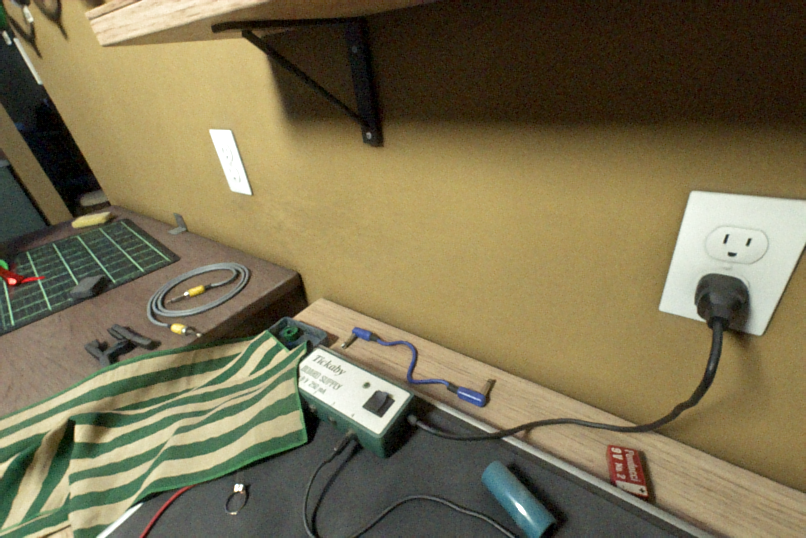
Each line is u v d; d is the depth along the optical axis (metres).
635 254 0.330
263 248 0.750
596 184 0.322
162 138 0.790
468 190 0.402
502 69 0.324
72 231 1.037
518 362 0.478
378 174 0.469
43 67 1.015
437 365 0.512
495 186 0.381
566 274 0.380
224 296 0.642
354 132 0.460
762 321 0.293
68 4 0.754
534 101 0.321
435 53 0.353
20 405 0.483
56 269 0.825
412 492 0.338
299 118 0.507
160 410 0.492
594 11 0.269
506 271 0.422
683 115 0.266
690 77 0.255
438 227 0.452
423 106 0.387
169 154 0.807
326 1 0.233
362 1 0.257
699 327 0.327
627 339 0.373
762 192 0.261
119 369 0.505
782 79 0.231
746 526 0.318
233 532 0.327
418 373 0.503
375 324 0.603
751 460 0.356
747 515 0.324
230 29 0.277
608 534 0.295
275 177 0.608
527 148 0.343
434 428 0.392
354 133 0.461
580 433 0.403
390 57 0.383
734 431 0.353
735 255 0.286
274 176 0.608
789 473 0.341
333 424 0.390
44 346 0.587
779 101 0.236
